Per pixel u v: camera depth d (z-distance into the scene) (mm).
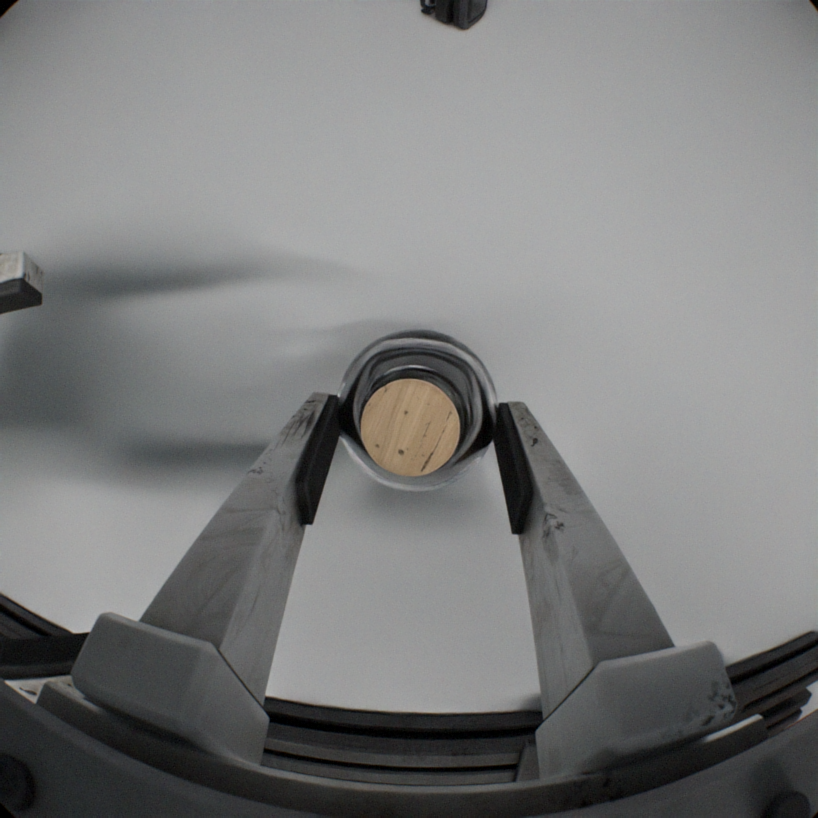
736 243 154
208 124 159
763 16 131
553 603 54
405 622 172
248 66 156
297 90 157
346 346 165
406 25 152
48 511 177
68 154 162
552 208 157
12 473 178
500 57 152
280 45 154
